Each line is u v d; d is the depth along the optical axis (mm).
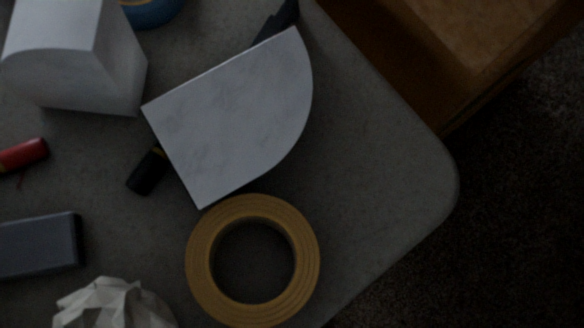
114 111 533
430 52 592
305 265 472
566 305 1254
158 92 554
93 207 524
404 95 711
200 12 578
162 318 454
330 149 547
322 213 531
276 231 525
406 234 530
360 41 712
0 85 549
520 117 1359
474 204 1308
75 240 492
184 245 518
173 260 515
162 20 562
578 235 1295
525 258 1281
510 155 1335
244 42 571
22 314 498
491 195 1315
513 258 1277
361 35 699
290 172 540
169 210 526
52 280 506
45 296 502
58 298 502
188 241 473
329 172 541
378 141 551
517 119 1365
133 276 510
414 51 617
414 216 534
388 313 1238
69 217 495
